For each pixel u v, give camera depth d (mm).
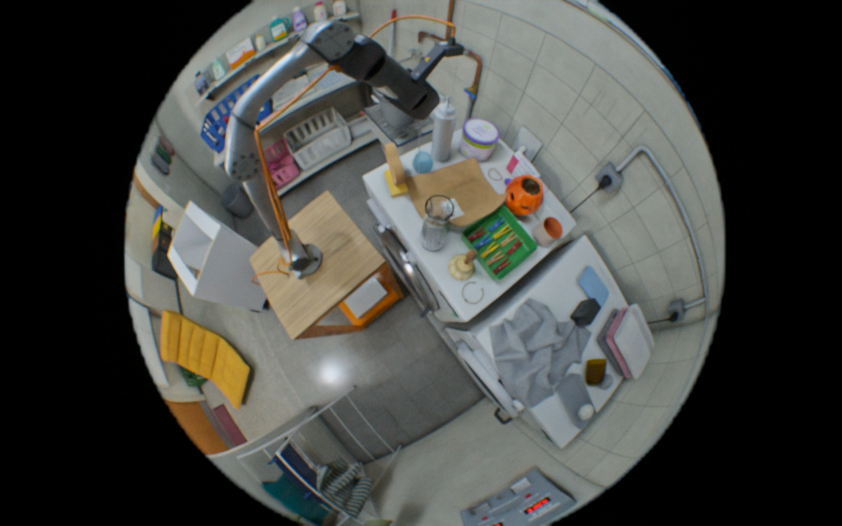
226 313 1469
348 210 1816
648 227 511
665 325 515
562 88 535
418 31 841
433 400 1381
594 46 305
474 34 634
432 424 1317
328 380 1388
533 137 789
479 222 681
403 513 468
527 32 458
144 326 510
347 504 383
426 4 632
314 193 1862
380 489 749
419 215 704
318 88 1174
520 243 683
